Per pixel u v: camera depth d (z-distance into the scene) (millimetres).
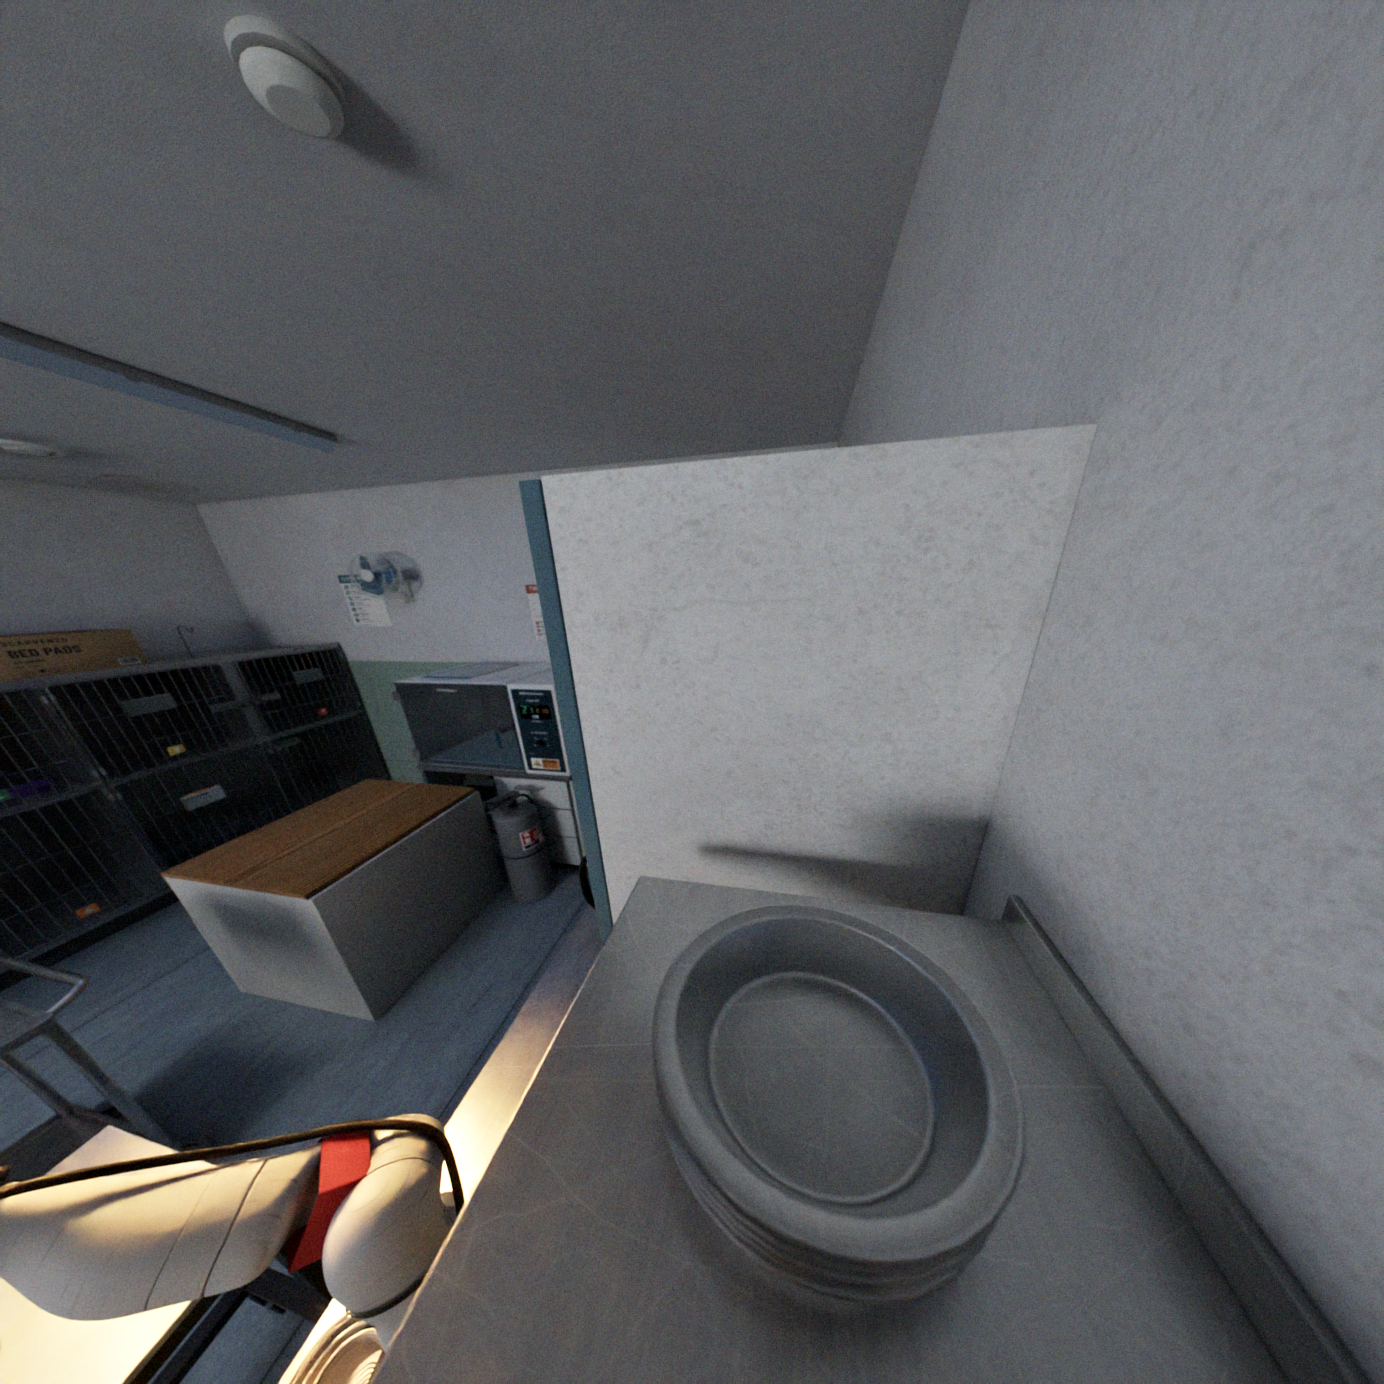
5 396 1260
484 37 480
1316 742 129
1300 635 135
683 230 744
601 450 1880
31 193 646
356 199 670
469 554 2424
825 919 226
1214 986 156
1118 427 216
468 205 686
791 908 233
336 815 1791
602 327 1010
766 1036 197
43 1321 499
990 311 374
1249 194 157
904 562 276
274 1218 294
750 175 649
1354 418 124
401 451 1823
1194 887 165
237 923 1466
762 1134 162
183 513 2632
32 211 675
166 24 462
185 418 1442
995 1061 156
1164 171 195
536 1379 128
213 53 488
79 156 595
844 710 323
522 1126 188
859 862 374
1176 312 185
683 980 193
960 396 436
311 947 1426
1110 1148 176
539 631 2518
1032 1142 178
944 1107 163
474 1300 142
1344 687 123
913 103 558
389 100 538
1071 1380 125
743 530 289
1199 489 171
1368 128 124
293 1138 337
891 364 790
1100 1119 185
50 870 2197
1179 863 172
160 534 2541
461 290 875
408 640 2747
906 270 704
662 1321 137
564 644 354
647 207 698
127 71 502
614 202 687
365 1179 322
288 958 1489
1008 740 306
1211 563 165
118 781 1941
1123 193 220
